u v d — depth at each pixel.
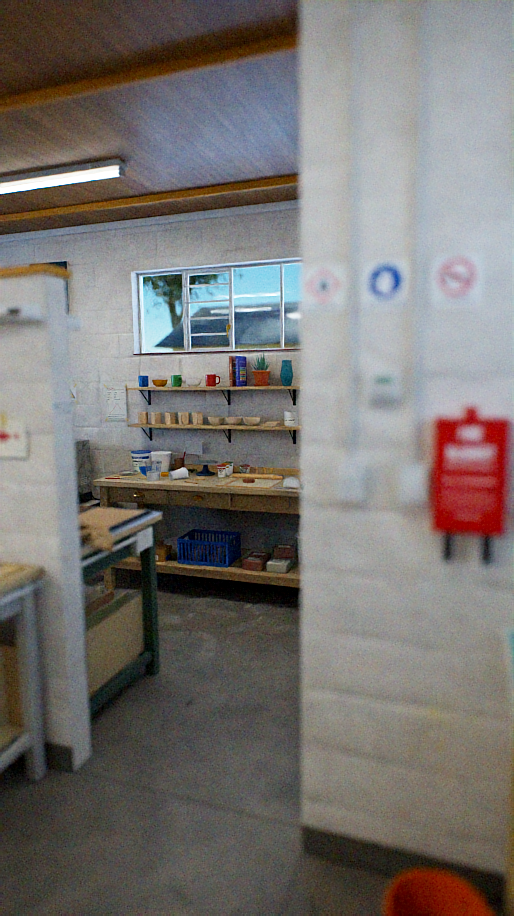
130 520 2.914
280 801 2.225
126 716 2.802
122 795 2.268
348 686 1.841
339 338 1.708
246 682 3.102
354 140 1.601
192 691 3.020
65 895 1.830
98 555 2.612
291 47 2.220
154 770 2.411
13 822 2.137
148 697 2.968
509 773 1.706
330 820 1.921
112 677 3.173
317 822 1.939
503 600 1.650
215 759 2.476
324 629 1.843
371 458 1.725
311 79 1.640
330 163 1.655
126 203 4.170
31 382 2.224
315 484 1.791
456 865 1.797
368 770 1.855
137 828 2.100
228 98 2.706
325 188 1.666
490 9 1.476
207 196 4.146
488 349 1.579
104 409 5.063
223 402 4.680
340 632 1.830
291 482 3.972
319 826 1.939
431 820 1.805
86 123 2.948
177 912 1.766
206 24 2.141
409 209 1.600
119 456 5.072
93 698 2.703
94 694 3.003
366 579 1.779
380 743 1.827
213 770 2.406
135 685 3.087
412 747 1.794
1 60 2.362
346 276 1.680
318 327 1.724
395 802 1.839
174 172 3.659
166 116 2.882
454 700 1.735
